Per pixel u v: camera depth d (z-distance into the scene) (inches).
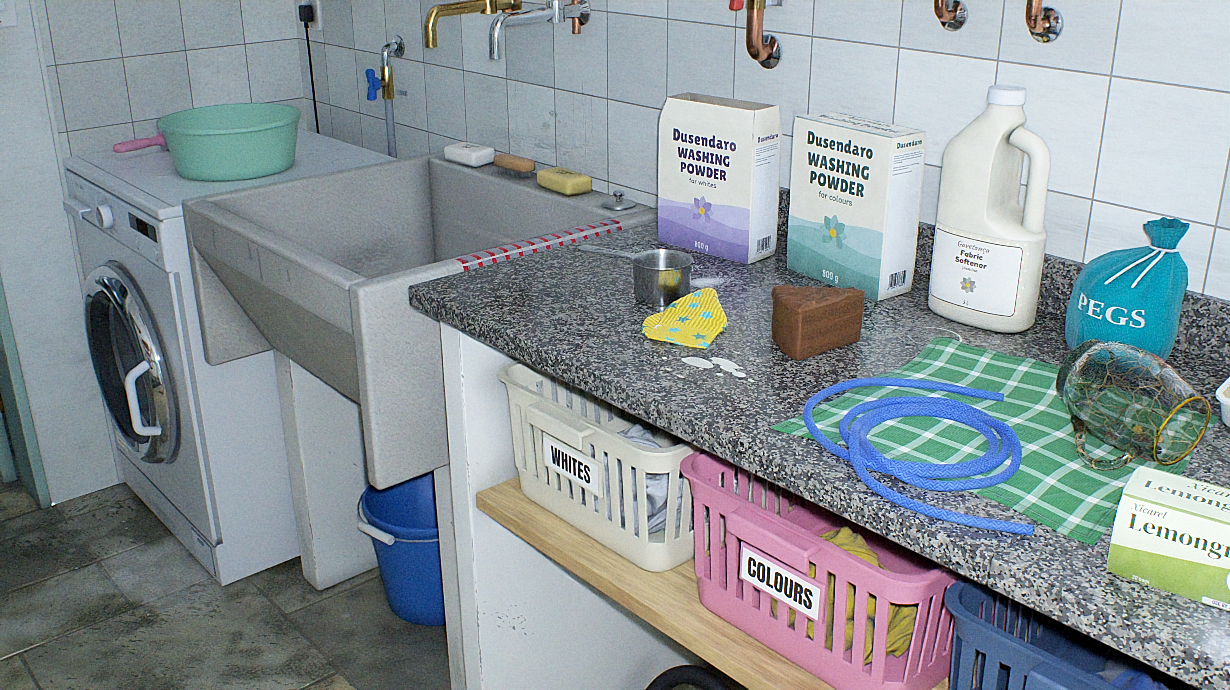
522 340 52.32
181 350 84.95
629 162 77.37
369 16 98.49
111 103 99.68
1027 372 48.47
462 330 56.19
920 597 43.36
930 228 59.45
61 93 96.54
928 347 51.04
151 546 99.97
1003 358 49.79
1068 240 54.34
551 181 79.75
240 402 89.51
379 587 94.33
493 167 87.07
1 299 97.86
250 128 86.62
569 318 54.73
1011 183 52.36
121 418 98.30
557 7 74.97
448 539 72.81
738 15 66.57
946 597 41.49
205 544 93.28
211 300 81.43
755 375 48.37
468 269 65.58
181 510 96.24
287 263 67.47
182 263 82.98
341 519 92.96
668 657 80.77
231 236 73.26
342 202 86.42
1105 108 51.22
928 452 41.68
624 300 57.05
